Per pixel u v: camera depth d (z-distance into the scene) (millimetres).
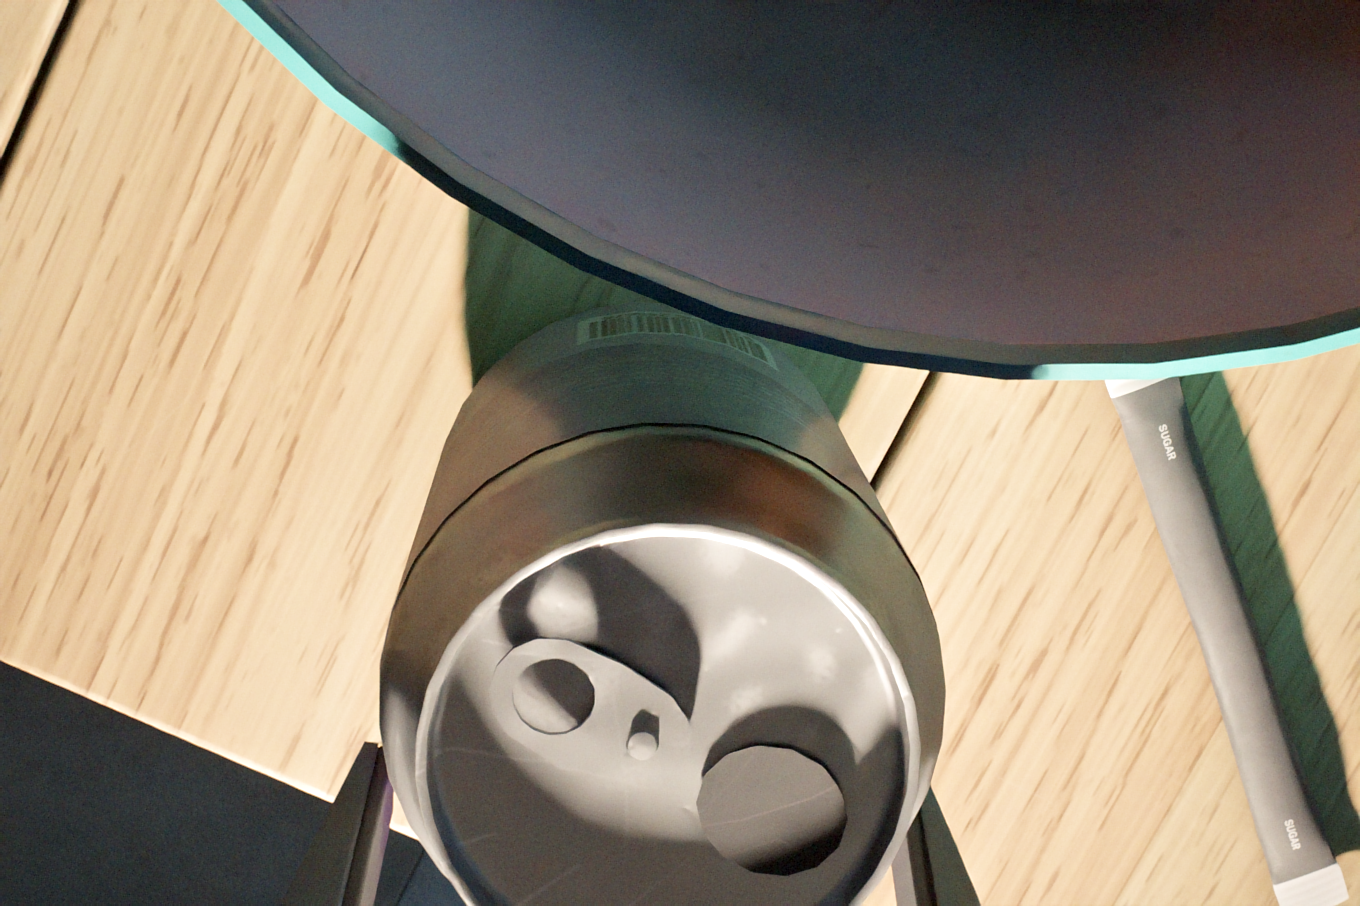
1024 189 268
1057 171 272
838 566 217
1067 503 337
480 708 217
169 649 336
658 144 256
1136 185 268
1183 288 249
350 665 338
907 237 256
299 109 318
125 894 1147
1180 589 337
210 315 324
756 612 216
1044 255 256
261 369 326
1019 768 347
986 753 346
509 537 217
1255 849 353
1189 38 285
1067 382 333
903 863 238
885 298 245
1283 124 273
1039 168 272
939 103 281
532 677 216
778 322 237
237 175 319
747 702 217
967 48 285
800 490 222
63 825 1136
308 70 229
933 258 253
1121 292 250
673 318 299
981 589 340
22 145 317
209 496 331
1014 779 348
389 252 323
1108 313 246
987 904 353
